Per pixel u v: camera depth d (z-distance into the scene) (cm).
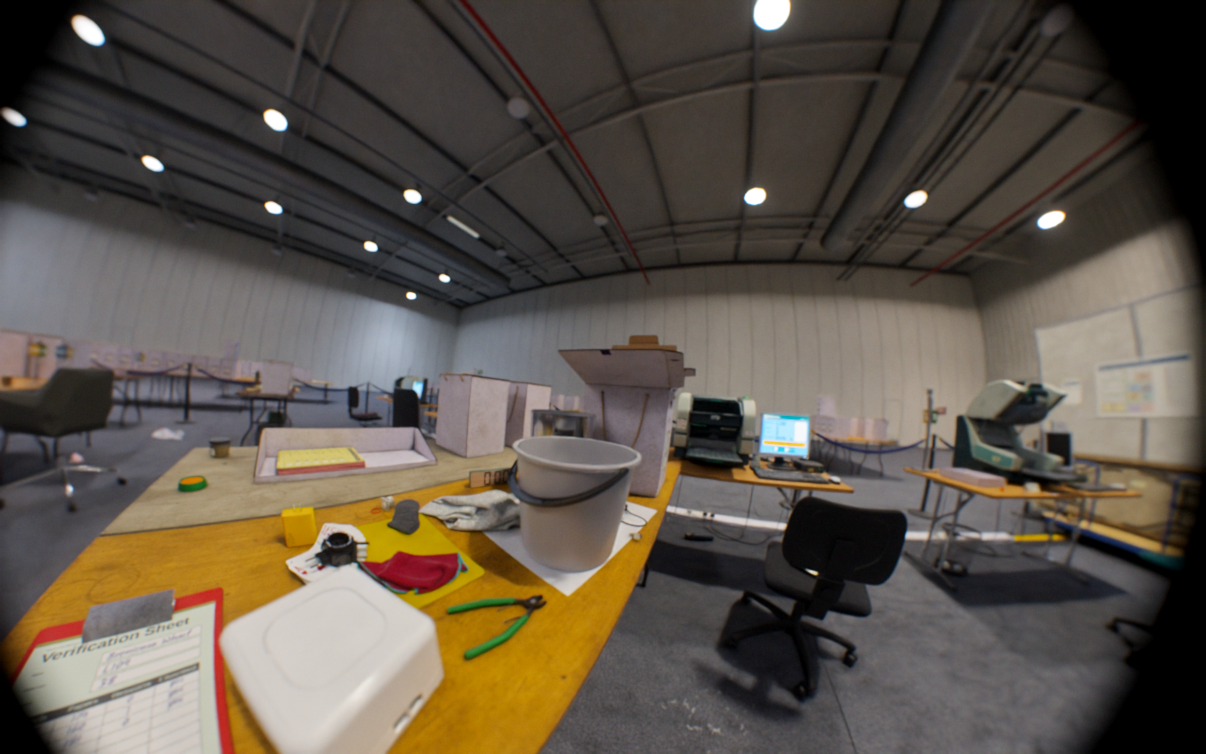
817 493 228.6
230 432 169.5
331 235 844.6
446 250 905.9
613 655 66.5
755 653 56.5
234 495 27.1
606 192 728.2
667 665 59.7
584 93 367.1
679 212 769.1
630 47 243.6
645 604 96.8
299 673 5.9
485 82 327.7
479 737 9.6
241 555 16.6
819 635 48.5
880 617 46.9
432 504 56.8
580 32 220.8
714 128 399.1
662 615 88.1
